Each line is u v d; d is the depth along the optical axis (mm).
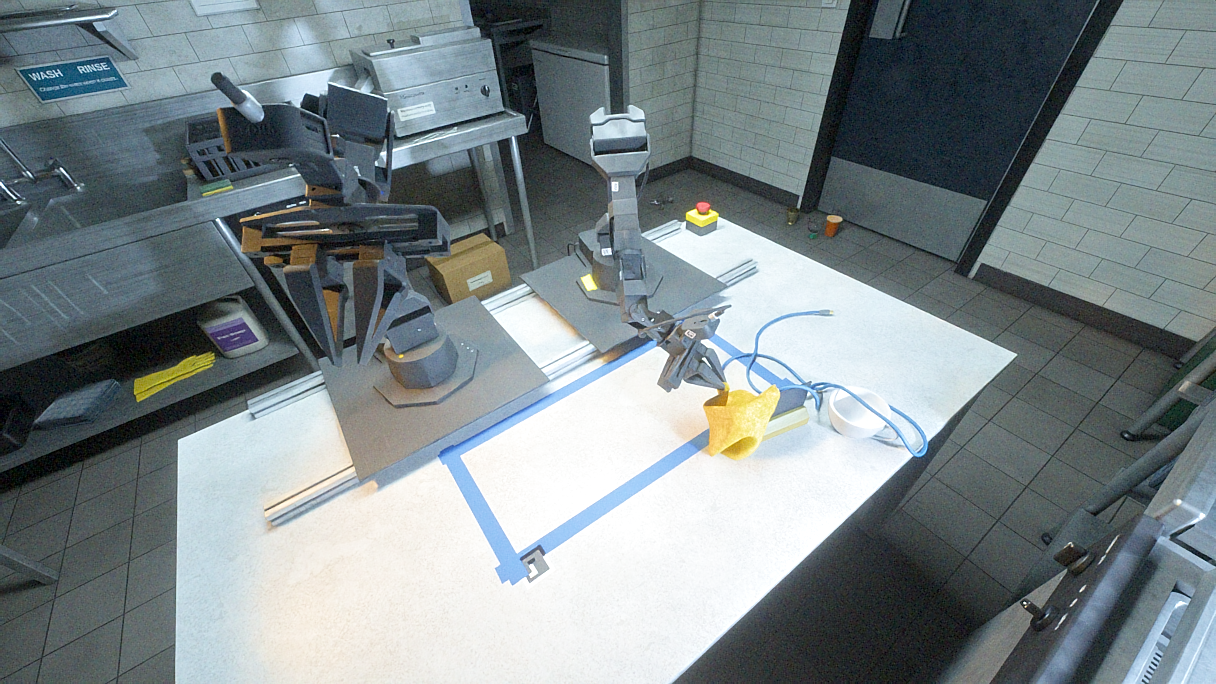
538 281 1192
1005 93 2051
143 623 1409
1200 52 1548
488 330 1056
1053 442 1657
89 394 1826
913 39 2242
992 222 2220
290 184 1677
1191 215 1712
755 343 1005
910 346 976
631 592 652
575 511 749
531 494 777
